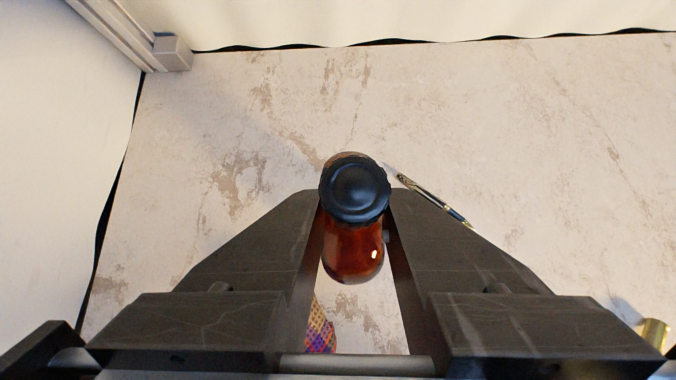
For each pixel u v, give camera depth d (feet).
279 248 0.240
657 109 1.106
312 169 1.056
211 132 1.121
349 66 1.215
